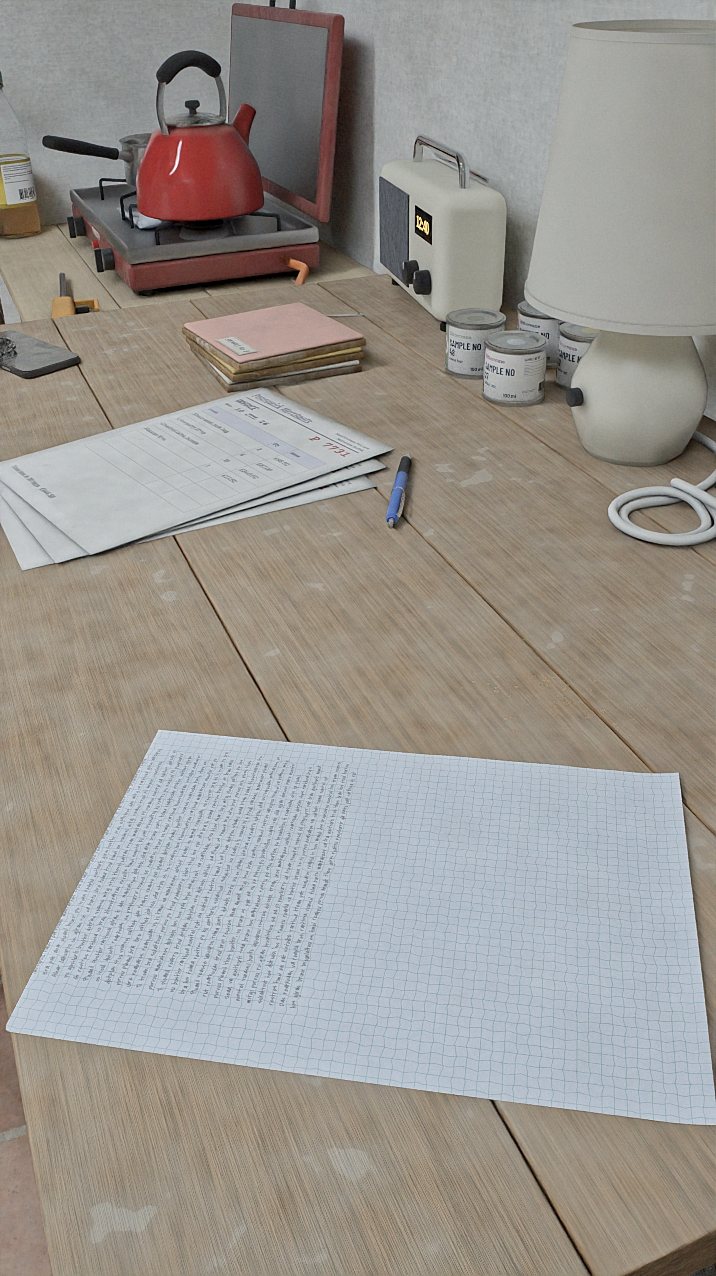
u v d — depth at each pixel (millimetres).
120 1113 419
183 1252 373
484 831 547
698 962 471
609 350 881
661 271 773
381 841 543
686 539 788
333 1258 370
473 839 542
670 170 741
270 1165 400
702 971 471
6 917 505
